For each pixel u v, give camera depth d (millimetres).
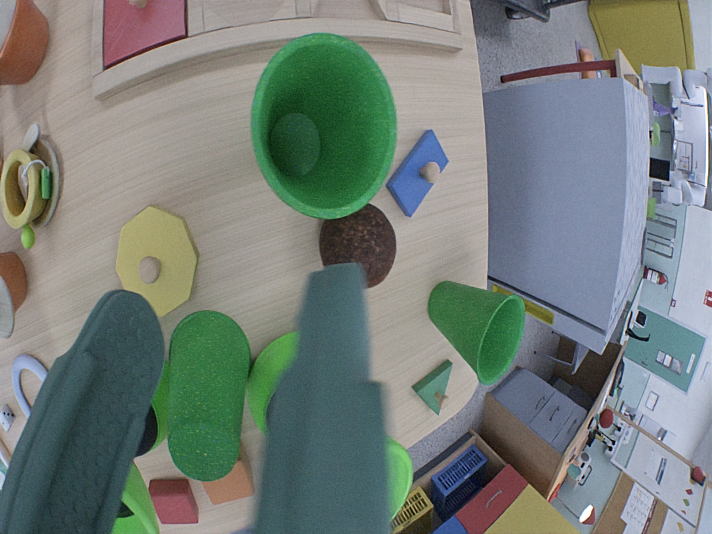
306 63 139
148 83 159
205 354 180
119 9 116
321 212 142
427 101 271
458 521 1212
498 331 288
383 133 154
